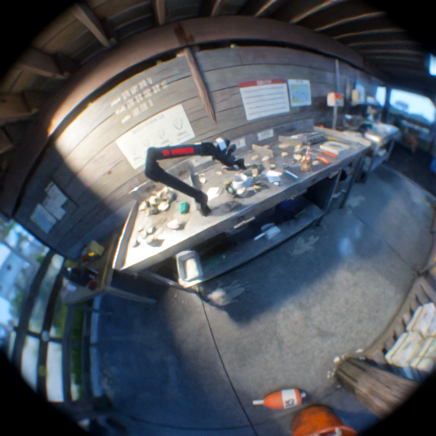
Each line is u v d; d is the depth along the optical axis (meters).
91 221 0.968
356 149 0.682
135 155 0.834
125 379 0.470
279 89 0.821
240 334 0.813
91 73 0.267
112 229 1.144
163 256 0.585
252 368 0.570
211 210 0.658
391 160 1.450
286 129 1.090
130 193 0.967
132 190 0.974
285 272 1.086
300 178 0.633
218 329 0.886
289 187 0.589
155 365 0.655
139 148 0.815
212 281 1.248
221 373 0.579
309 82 0.794
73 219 0.842
